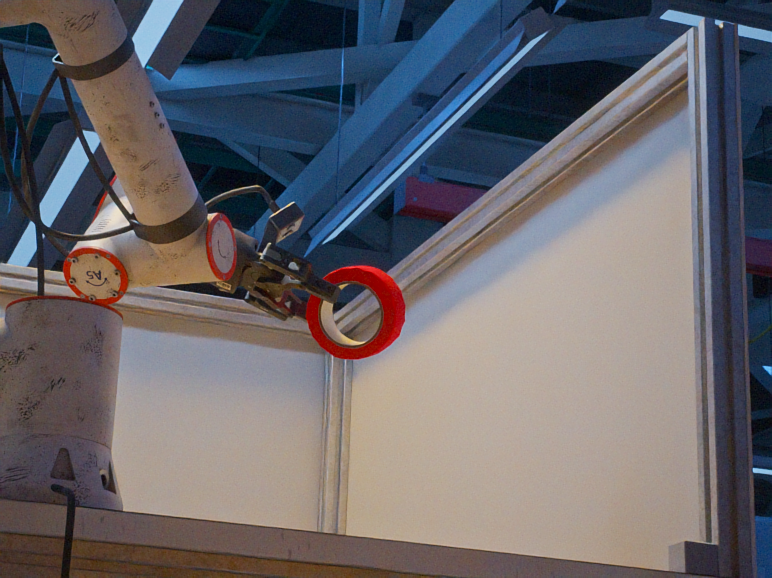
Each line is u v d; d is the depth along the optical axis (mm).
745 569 1925
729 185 2068
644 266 2255
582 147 2401
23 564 1656
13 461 1708
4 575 1646
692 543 1913
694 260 2061
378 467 3026
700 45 2125
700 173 2088
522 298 2584
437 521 2753
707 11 8243
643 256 2262
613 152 2384
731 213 2057
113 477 1751
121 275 2093
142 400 3102
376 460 3040
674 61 2179
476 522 2617
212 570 1722
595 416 2318
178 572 1717
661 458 2144
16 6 1844
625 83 2292
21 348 1756
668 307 2183
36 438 1718
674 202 2208
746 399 1990
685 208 2181
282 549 1741
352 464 3148
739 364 2000
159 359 3135
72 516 1634
